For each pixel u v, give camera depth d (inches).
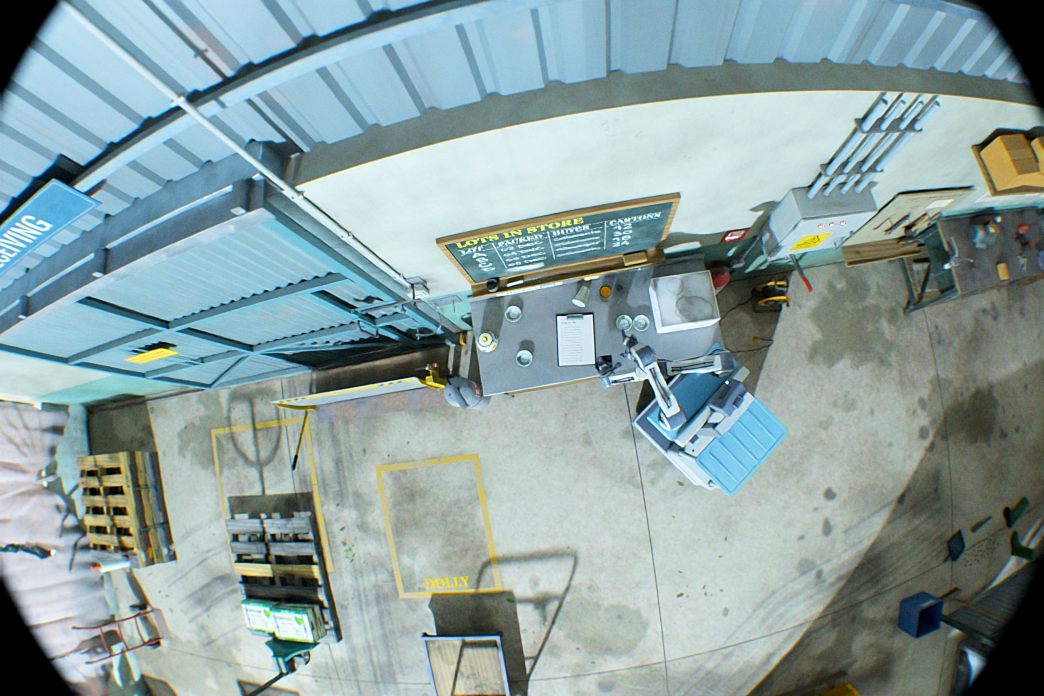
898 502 129.37
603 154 66.78
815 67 53.40
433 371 138.99
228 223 56.36
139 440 173.01
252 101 48.00
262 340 122.90
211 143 52.87
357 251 85.24
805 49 50.94
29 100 30.64
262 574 150.71
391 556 150.77
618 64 55.79
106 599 155.47
